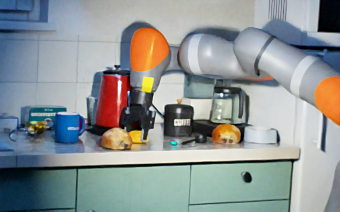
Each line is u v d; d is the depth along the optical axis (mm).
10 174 2892
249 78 3081
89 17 3567
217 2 3801
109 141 3033
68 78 3554
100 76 3610
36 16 3564
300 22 3363
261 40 2922
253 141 3350
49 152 2928
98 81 3609
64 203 2982
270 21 3536
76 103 3580
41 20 3562
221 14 3816
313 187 3367
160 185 3125
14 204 2910
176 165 3143
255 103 3593
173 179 3144
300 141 3330
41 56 3497
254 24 3636
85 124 3252
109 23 3606
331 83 2759
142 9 3660
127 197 3077
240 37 2961
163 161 3075
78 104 3584
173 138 3353
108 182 3041
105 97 3330
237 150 3195
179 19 3735
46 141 3136
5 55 3436
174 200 3156
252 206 3295
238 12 3849
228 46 3084
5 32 3430
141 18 3662
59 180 2965
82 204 3010
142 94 3186
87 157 2956
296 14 3385
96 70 3600
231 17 3838
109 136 3037
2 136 3191
